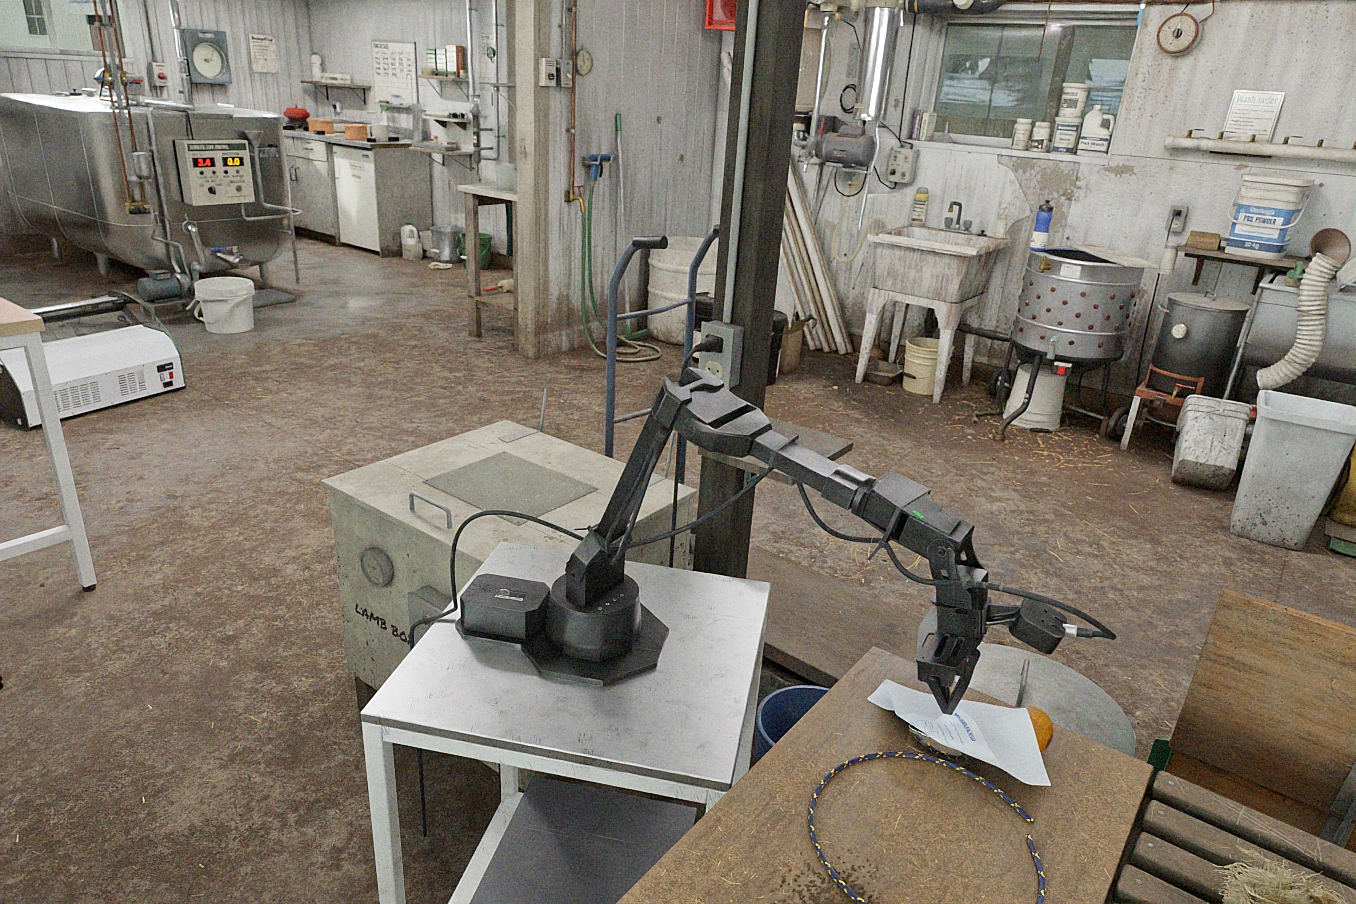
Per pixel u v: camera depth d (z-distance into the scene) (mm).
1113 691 2498
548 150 4681
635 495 1152
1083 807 941
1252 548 3382
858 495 940
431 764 2077
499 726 1094
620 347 5377
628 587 1255
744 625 1331
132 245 5317
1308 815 1283
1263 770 1281
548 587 1295
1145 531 3462
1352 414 3329
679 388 1023
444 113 7081
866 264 5433
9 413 3737
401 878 1232
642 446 1091
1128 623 2834
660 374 4932
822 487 964
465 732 1082
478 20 6767
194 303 5400
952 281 4518
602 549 1154
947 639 978
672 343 5482
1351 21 3795
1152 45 4244
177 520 3077
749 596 1408
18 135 5716
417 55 7272
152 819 1880
